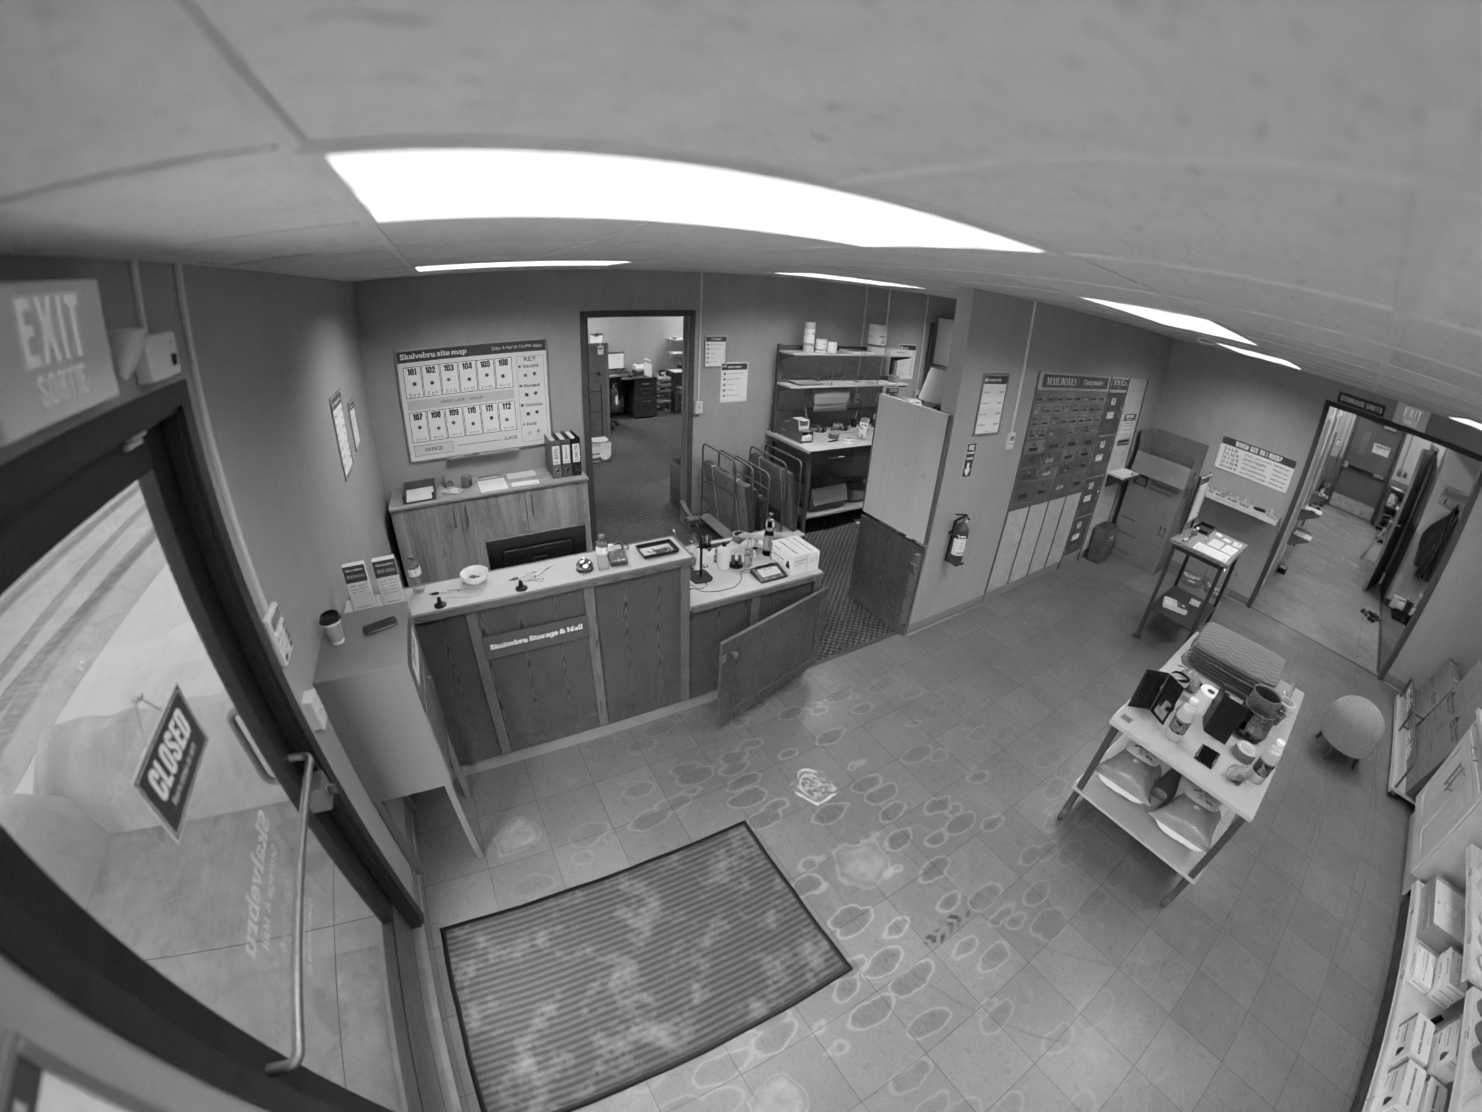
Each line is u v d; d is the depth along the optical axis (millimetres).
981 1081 1306
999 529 3969
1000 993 1603
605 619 2535
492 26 209
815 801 2533
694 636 2862
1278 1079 988
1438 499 3593
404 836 2001
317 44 186
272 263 1209
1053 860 2143
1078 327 3505
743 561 3205
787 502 5098
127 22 104
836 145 445
